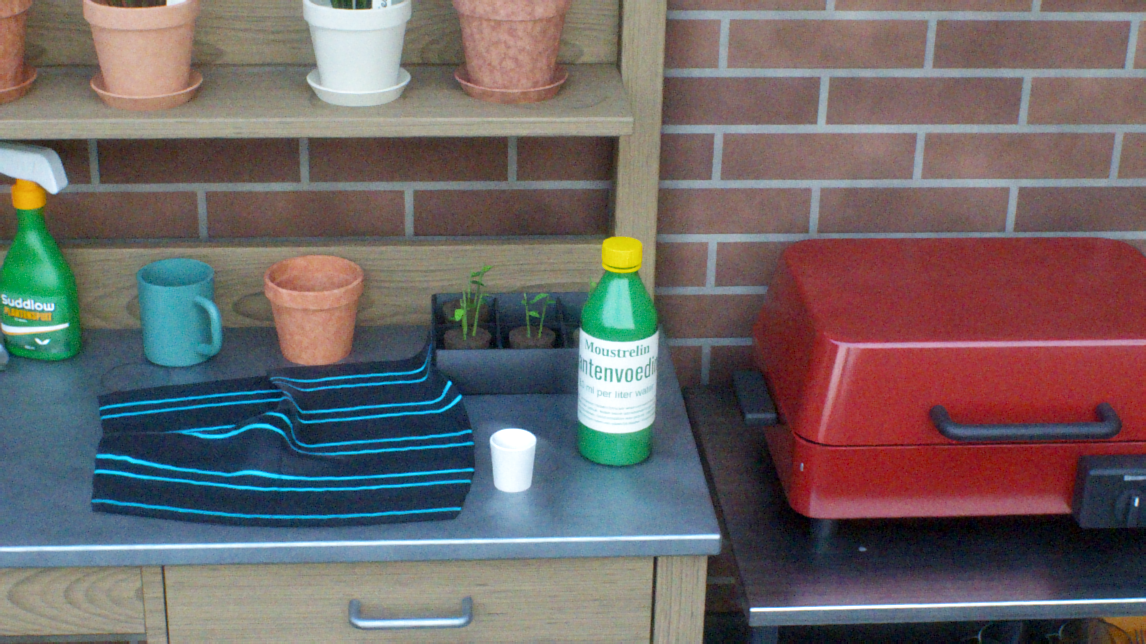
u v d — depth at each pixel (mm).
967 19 2102
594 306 1821
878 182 2173
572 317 2123
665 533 1764
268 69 2034
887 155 2161
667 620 1809
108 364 2046
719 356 2248
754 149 2147
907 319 1910
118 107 1912
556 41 1949
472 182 2139
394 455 1878
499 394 2003
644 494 1826
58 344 2038
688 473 1864
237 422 1932
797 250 2060
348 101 1928
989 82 2134
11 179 2099
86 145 2090
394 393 1993
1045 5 2102
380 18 1893
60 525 1753
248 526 1759
